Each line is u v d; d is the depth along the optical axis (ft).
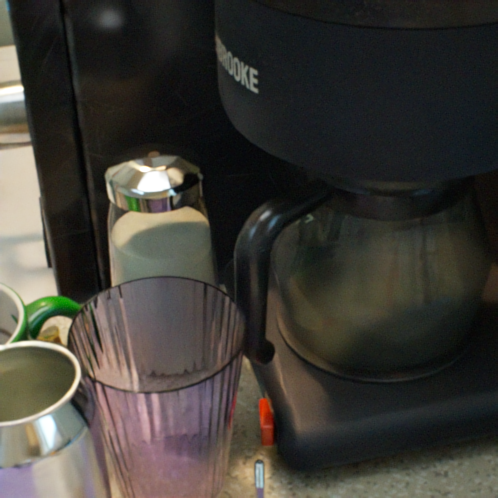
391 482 1.745
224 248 2.386
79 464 1.416
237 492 1.734
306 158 1.447
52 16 1.975
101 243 2.299
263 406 1.763
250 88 1.458
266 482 1.751
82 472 1.427
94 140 2.146
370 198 1.592
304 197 1.591
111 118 2.126
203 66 2.106
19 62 2.016
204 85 2.131
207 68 2.110
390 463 1.779
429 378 1.780
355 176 1.433
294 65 1.374
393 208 1.597
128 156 1.789
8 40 3.815
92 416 1.430
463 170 1.422
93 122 2.121
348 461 1.722
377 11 1.280
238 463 1.787
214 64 2.109
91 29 2.004
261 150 2.255
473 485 1.735
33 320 1.691
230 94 1.528
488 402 1.740
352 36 1.309
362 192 1.592
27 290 2.523
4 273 2.582
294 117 1.420
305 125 1.417
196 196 1.775
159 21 2.027
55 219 2.239
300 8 1.321
